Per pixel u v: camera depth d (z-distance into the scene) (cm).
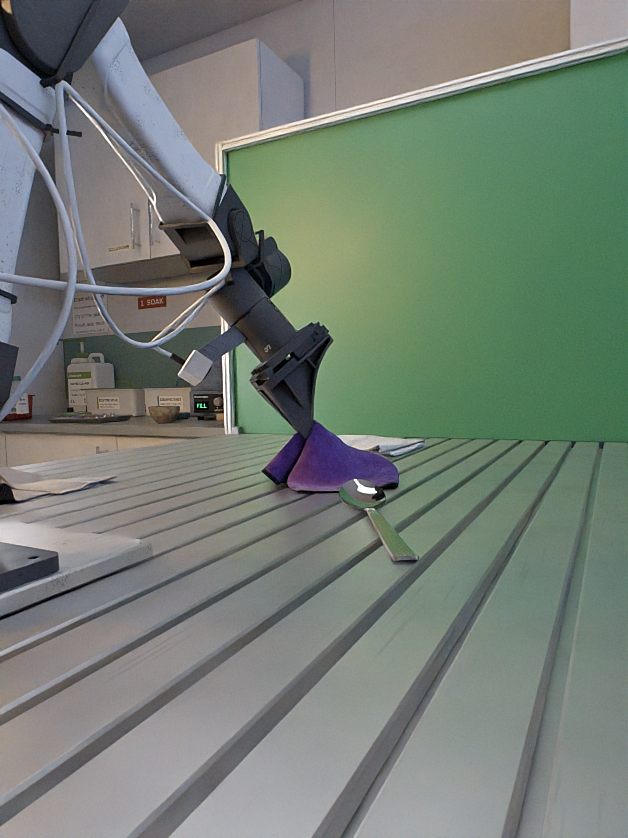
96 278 253.1
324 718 21.3
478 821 16.1
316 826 16.1
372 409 126.1
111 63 47.2
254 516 54.8
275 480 68.6
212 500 61.7
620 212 101.8
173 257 215.3
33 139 41.6
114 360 272.7
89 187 229.3
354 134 123.9
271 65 197.4
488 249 112.6
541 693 22.8
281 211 133.4
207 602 33.7
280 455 68.5
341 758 19.0
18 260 267.1
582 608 30.7
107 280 258.5
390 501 61.1
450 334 117.1
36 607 32.8
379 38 202.8
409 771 18.3
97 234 228.9
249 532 48.1
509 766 18.4
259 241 64.4
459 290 115.7
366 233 124.1
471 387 115.8
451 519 50.7
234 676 24.5
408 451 97.0
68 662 26.1
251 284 65.6
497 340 112.9
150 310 260.7
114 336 271.7
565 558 39.1
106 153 223.9
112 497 64.7
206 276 244.8
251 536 46.8
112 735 21.3
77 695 23.3
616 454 88.7
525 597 32.4
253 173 136.2
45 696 24.1
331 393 130.4
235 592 34.4
